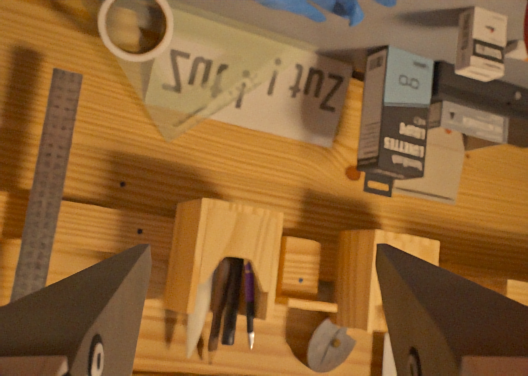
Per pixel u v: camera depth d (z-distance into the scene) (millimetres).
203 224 644
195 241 642
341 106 828
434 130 858
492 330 95
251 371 752
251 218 669
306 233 806
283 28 735
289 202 799
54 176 641
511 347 91
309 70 800
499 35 641
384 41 739
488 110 801
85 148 693
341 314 768
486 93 802
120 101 716
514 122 836
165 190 728
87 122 697
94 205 690
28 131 668
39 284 624
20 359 86
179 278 662
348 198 840
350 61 811
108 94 710
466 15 642
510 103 814
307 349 788
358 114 862
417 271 125
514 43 701
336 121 830
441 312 102
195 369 722
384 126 731
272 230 679
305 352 787
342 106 829
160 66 725
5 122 659
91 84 703
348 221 836
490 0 619
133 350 130
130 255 138
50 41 689
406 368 118
